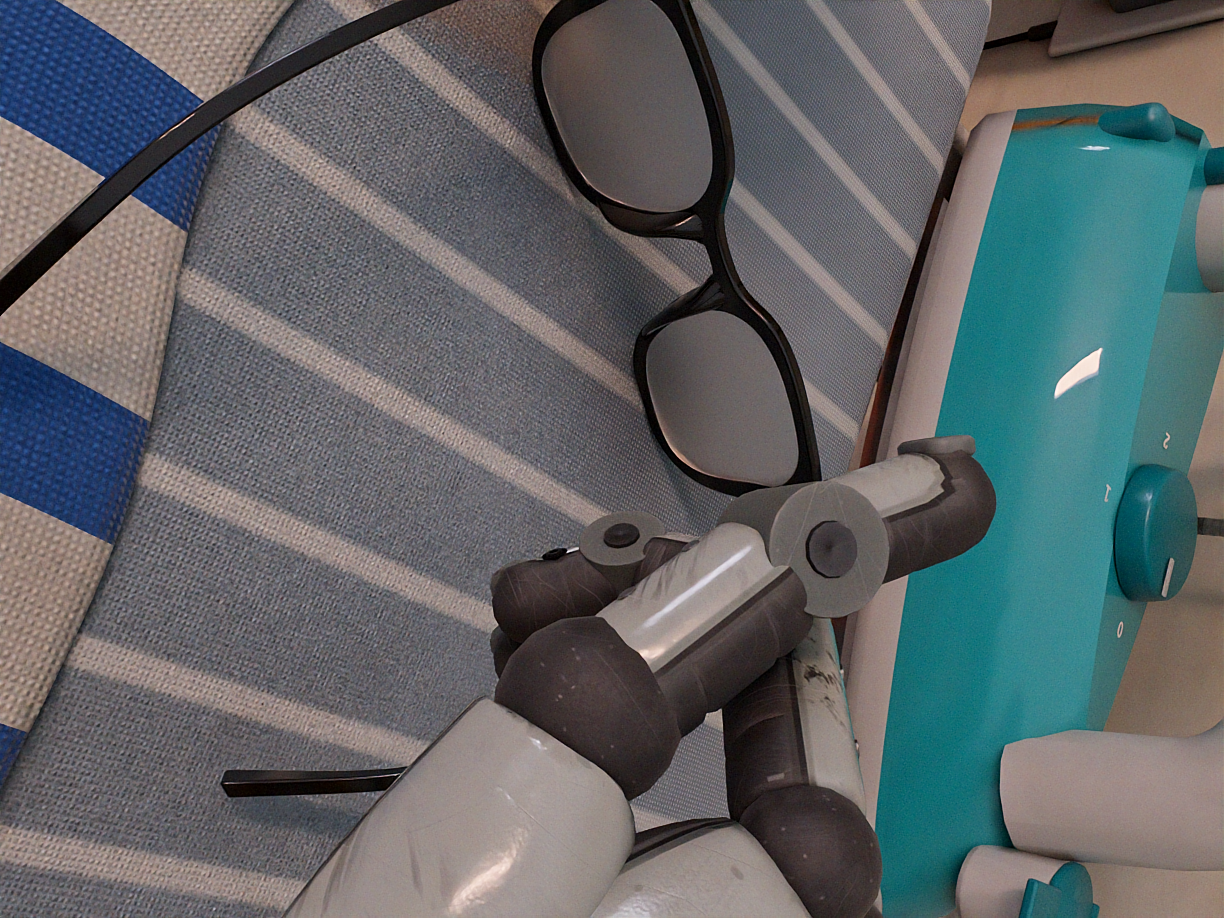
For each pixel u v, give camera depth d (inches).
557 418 10.14
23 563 7.05
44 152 6.99
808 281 12.60
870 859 3.92
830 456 13.14
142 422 7.51
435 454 9.24
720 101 8.48
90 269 7.22
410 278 8.95
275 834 8.48
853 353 13.32
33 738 7.24
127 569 7.57
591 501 10.51
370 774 7.73
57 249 6.15
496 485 9.71
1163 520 12.76
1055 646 12.61
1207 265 13.83
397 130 8.78
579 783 3.68
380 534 8.93
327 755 8.74
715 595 4.09
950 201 14.76
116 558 7.51
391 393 8.90
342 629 8.75
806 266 12.56
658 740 3.90
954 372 13.76
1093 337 13.06
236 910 8.30
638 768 3.87
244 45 7.81
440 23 8.98
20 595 7.04
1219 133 20.73
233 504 8.05
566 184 10.02
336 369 8.55
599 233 10.34
